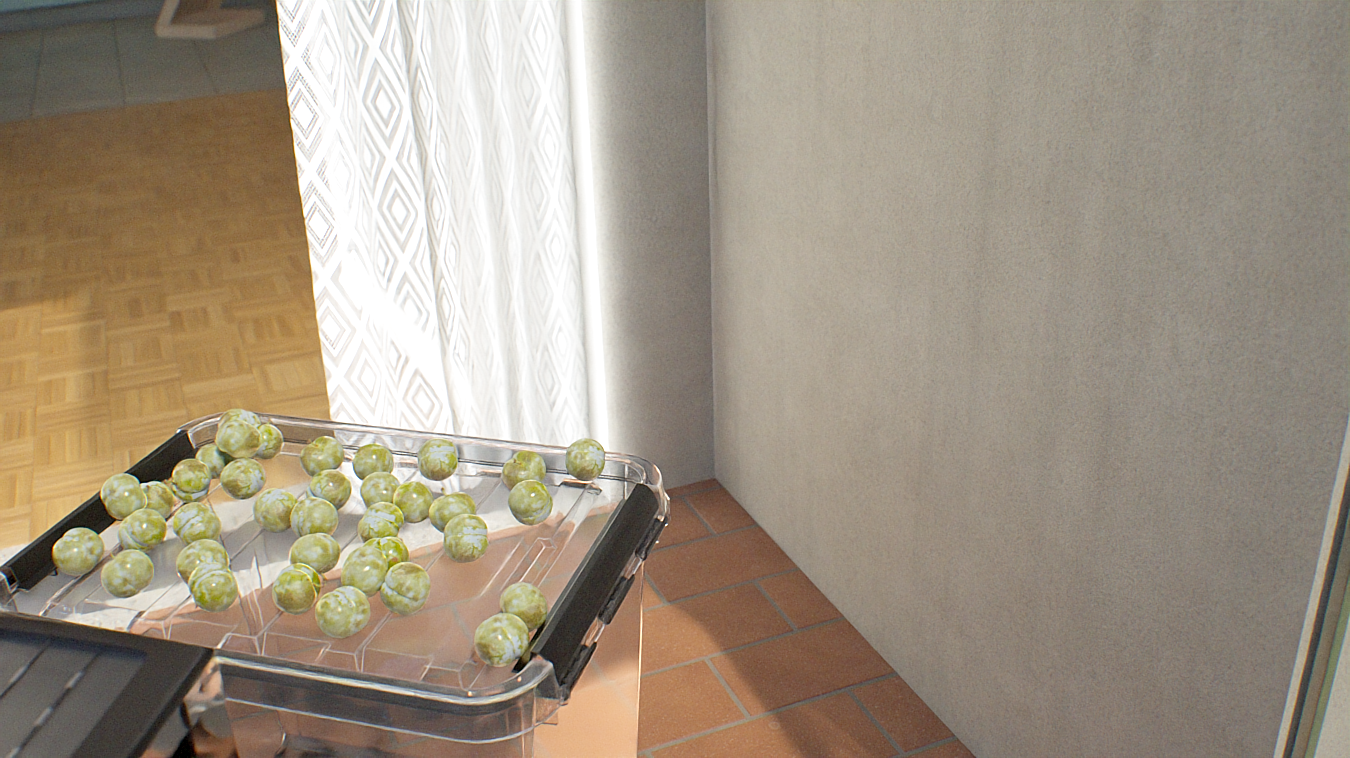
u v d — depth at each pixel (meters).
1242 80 0.868
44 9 5.815
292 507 1.088
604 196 1.686
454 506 1.066
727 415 1.840
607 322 1.760
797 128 1.474
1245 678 0.976
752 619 1.608
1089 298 1.060
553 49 1.602
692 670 1.520
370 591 0.975
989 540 1.270
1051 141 1.066
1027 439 1.178
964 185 1.192
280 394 2.240
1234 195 0.895
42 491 1.953
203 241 3.000
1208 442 0.966
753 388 1.735
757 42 1.526
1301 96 0.825
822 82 1.401
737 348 1.759
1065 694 1.201
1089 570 1.131
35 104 4.393
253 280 2.756
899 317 1.345
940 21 1.178
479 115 1.631
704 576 1.696
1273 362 0.892
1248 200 0.884
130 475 1.084
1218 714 1.011
